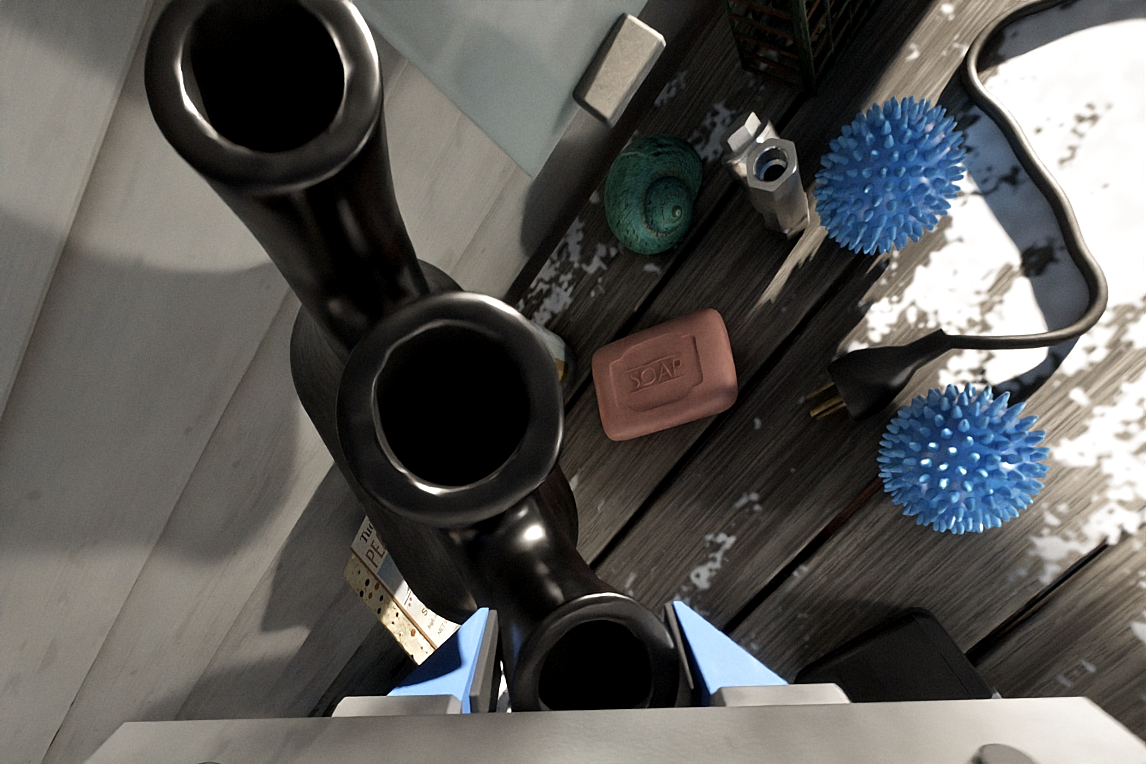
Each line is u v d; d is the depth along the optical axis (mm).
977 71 316
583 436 428
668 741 72
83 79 224
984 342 299
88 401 314
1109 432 286
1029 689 299
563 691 143
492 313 89
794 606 355
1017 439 257
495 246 433
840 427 345
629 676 129
